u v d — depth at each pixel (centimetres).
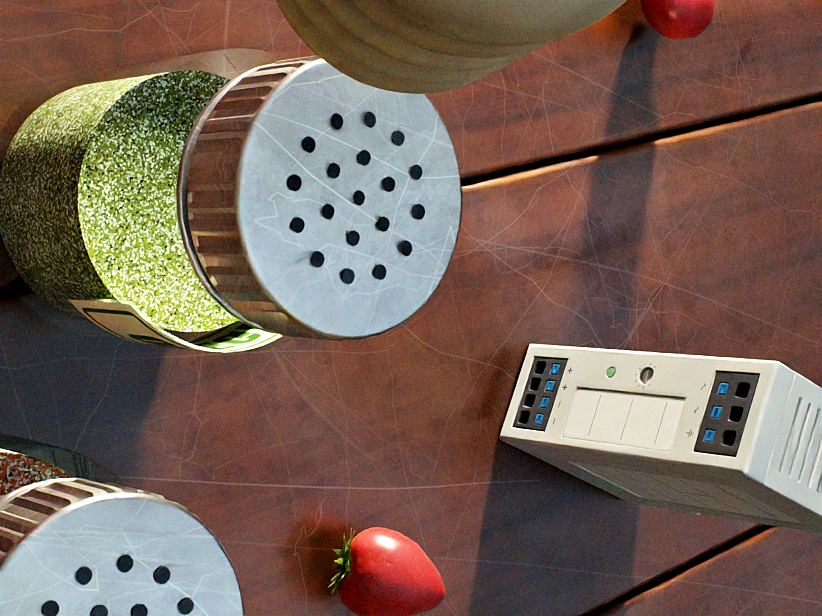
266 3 38.9
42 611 24.7
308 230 27.9
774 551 53.0
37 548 24.7
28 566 24.6
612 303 47.4
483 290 44.0
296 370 39.9
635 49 47.7
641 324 48.3
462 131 43.2
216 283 28.5
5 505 26.1
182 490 37.8
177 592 26.4
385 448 41.9
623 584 48.2
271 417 39.4
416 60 9.1
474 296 43.7
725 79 50.5
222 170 27.3
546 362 44.2
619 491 46.3
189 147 28.4
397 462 42.1
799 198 53.2
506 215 44.4
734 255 51.1
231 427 38.7
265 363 39.2
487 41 8.0
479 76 9.7
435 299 42.8
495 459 44.5
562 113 45.7
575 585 46.8
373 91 28.7
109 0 36.1
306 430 40.1
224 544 38.7
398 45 9.0
